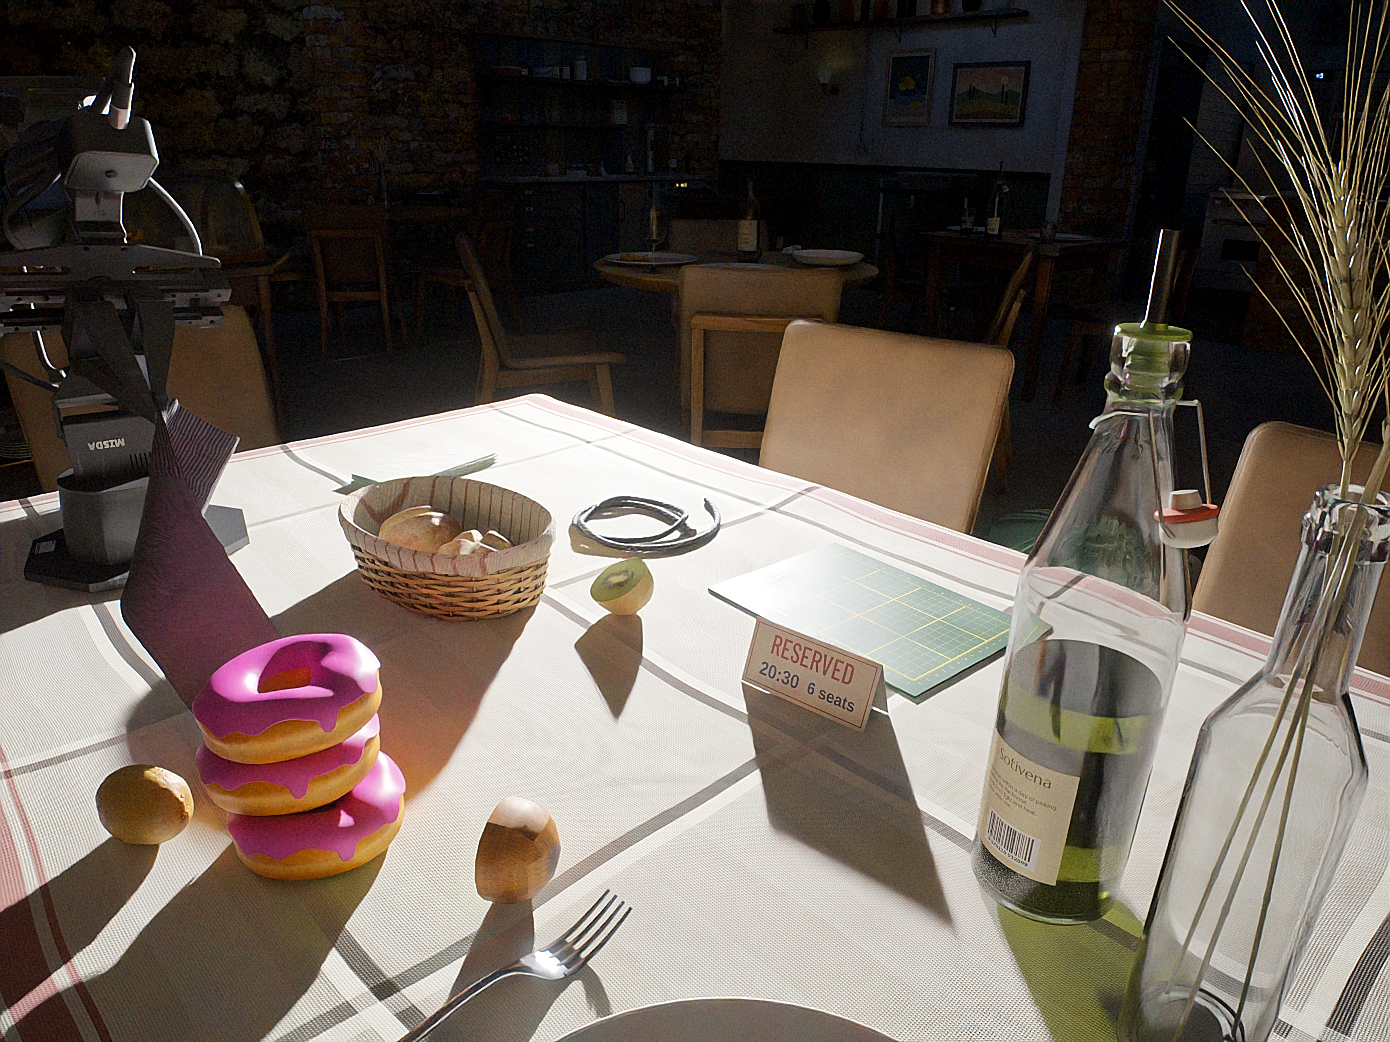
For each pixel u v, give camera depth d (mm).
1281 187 8296
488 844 486
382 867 535
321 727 486
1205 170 8141
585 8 7544
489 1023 439
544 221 7253
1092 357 4725
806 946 487
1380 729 674
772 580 895
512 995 455
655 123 8288
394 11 6520
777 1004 426
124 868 526
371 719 552
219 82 5918
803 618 824
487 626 806
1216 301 8035
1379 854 549
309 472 1172
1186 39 7127
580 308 6944
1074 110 6481
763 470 1191
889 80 7456
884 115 7557
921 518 1577
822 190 8213
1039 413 4386
